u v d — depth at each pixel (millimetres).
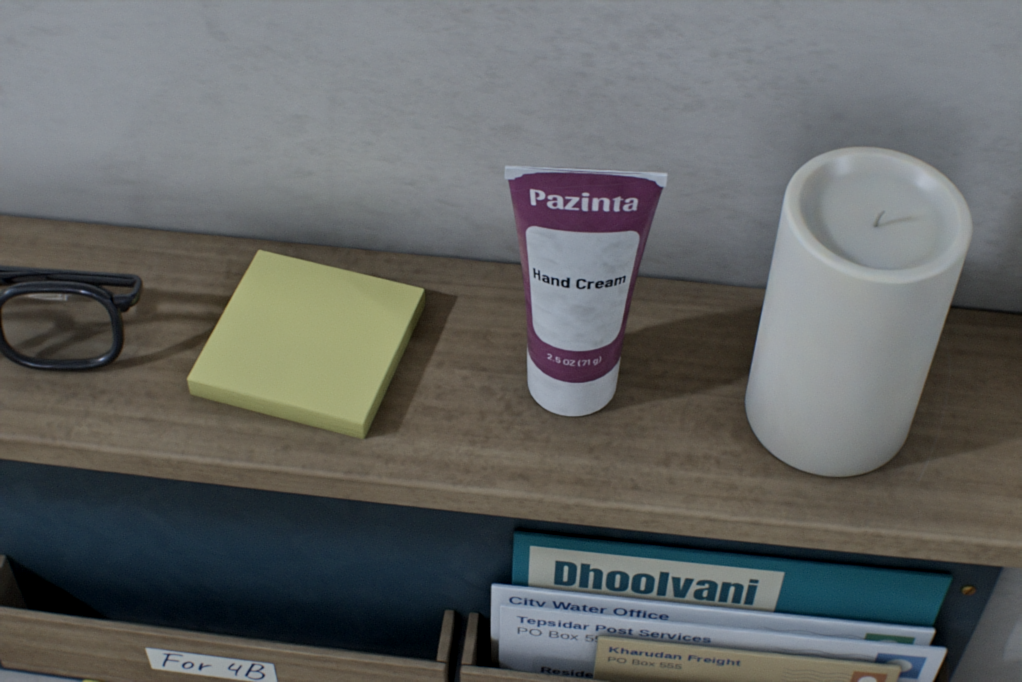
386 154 680
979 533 628
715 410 666
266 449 650
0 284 675
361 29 631
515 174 585
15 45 657
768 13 601
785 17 601
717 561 849
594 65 630
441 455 649
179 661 931
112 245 721
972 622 875
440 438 655
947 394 673
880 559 839
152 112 677
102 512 895
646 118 647
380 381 660
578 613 873
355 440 654
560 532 854
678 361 682
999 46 598
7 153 706
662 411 665
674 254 704
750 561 845
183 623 979
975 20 591
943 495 639
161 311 696
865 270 558
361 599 930
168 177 706
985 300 701
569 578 878
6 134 697
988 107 621
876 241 577
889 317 570
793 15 600
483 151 672
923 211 586
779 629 882
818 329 585
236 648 911
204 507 878
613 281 610
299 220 716
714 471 646
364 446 652
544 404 662
